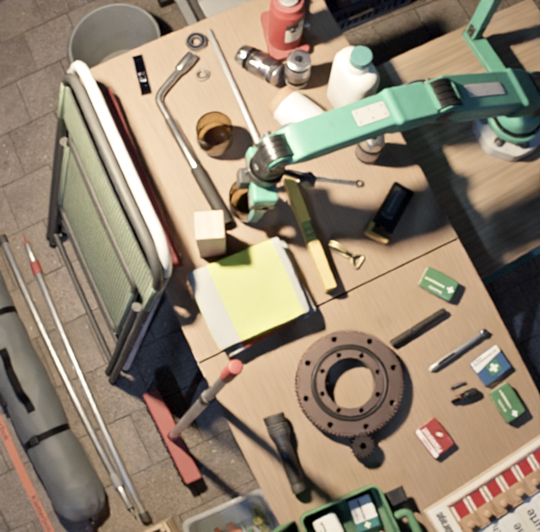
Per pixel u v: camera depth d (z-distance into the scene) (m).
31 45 2.614
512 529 1.656
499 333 1.749
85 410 2.388
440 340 1.736
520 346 2.527
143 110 1.792
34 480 2.332
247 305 1.670
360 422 1.658
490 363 1.719
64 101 1.727
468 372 1.726
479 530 1.646
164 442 2.350
